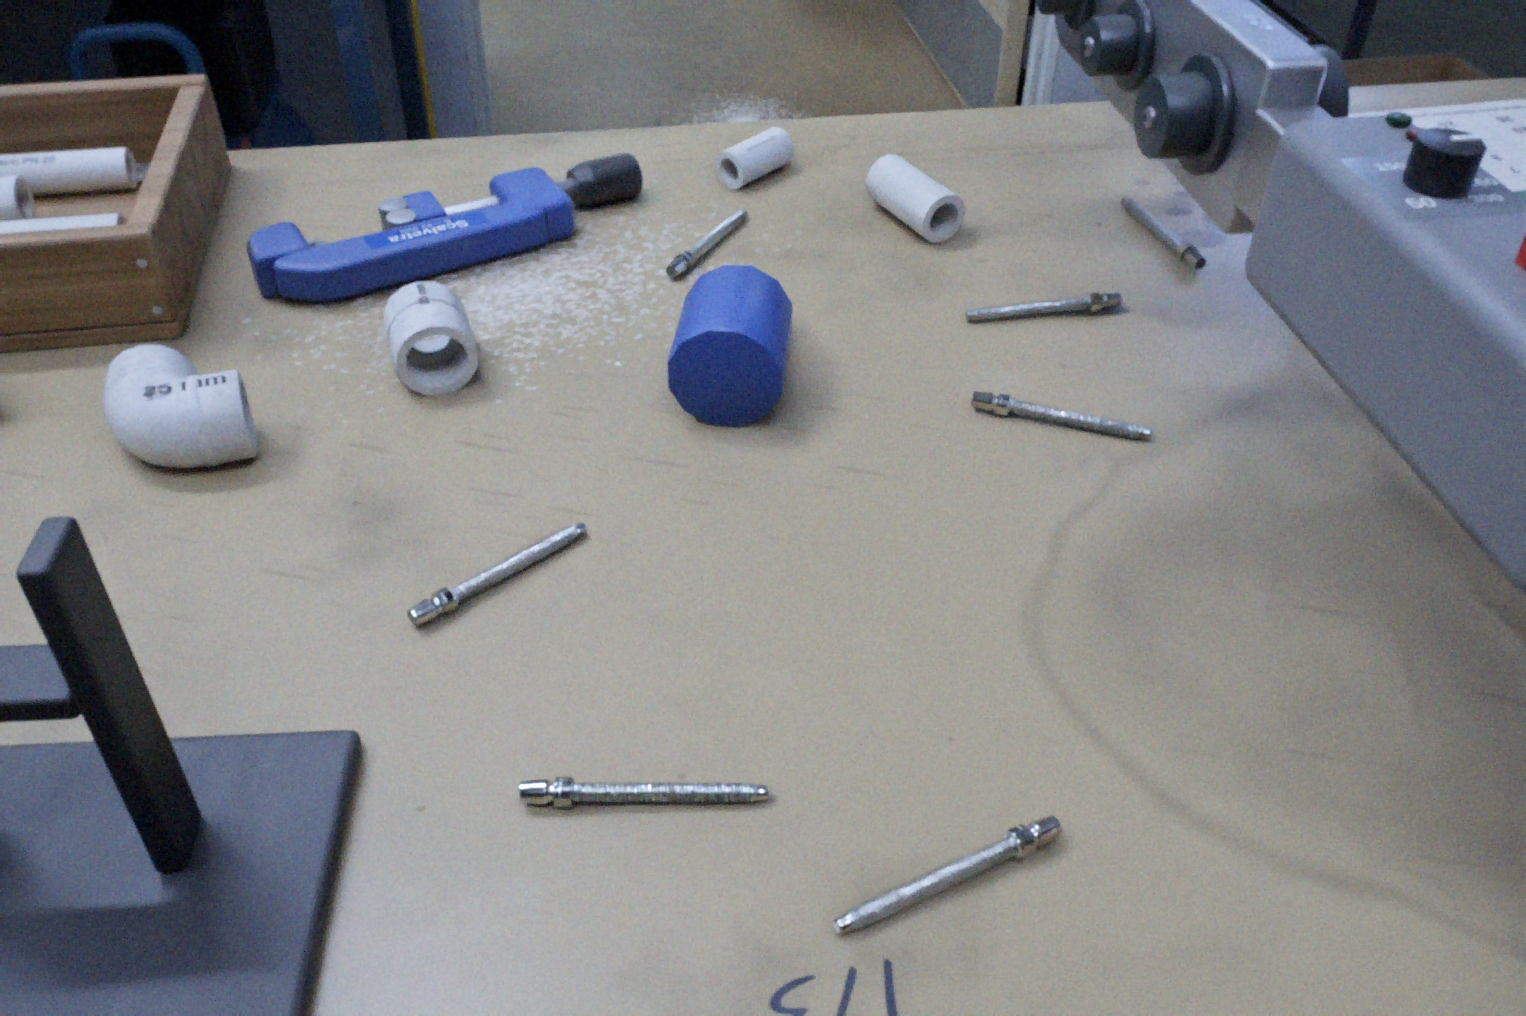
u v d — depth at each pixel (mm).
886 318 585
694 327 502
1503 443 333
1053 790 386
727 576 455
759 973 340
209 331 572
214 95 1898
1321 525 479
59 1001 324
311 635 432
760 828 375
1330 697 415
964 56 2785
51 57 2180
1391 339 374
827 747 398
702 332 495
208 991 326
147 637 431
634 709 409
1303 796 385
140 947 335
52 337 556
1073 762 394
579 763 392
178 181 588
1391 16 3295
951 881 356
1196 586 454
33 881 350
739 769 391
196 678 417
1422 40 3171
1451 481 354
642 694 413
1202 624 440
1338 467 505
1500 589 454
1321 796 385
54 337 556
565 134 729
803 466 503
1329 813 381
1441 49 3127
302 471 498
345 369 550
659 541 469
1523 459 326
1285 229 424
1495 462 336
